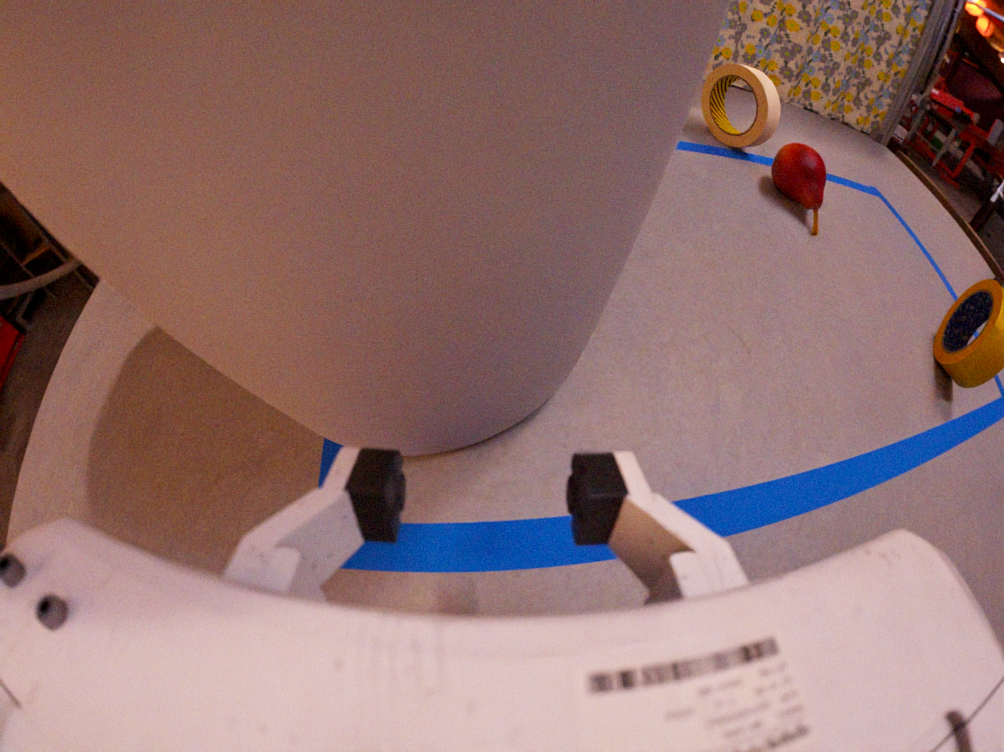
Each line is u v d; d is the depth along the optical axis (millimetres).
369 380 97
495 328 93
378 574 165
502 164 50
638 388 212
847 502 161
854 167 399
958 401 180
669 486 181
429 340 86
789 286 251
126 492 182
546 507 180
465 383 115
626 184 72
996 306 122
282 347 77
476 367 108
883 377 202
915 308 239
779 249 275
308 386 98
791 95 528
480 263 69
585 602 155
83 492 178
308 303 64
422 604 157
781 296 246
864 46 360
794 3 350
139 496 181
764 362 216
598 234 82
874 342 220
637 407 206
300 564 55
